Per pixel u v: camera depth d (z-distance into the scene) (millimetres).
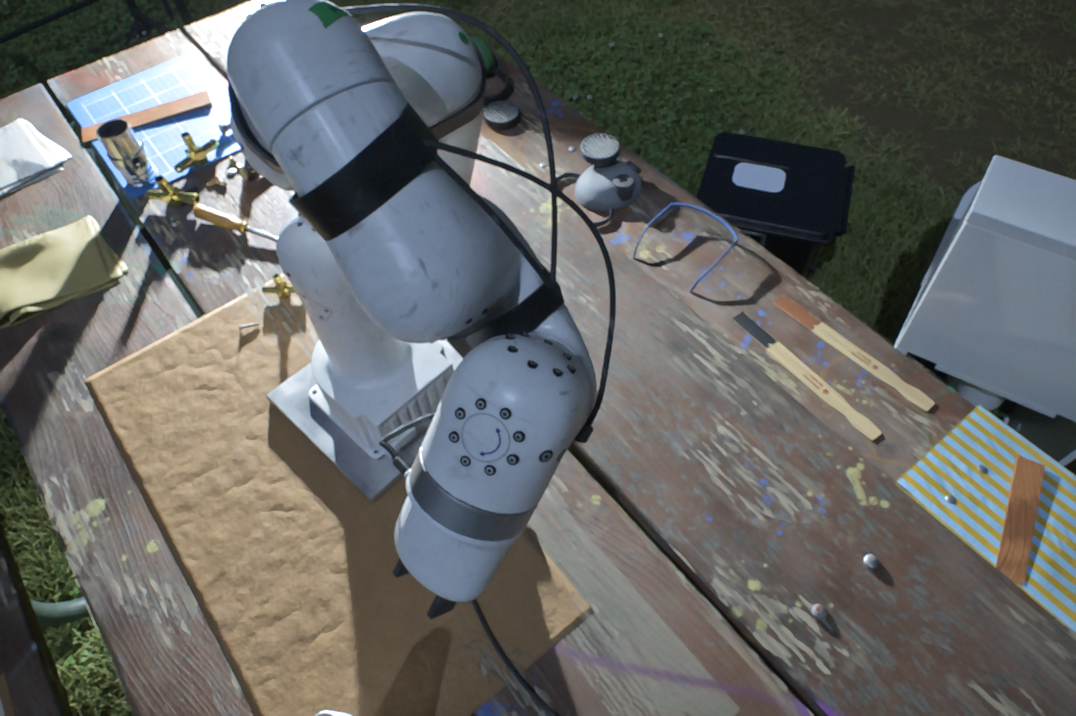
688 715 688
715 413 871
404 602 756
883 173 2147
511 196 1147
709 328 942
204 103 1229
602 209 1497
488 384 401
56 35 2703
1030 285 1111
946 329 1253
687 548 779
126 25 2702
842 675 704
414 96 499
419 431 847
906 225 2056
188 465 854
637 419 870
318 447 849
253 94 396
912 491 1136
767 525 791
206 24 1386
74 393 917
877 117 2341
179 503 827
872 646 717
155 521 816
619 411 877
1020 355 1210
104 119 1226
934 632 723
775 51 2540
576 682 743
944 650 714
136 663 730
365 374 792
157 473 849
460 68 512
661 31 2592
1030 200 1083
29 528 1592
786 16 2681
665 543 787
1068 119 2307
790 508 801
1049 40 2547
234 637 741
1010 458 1163
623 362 917
